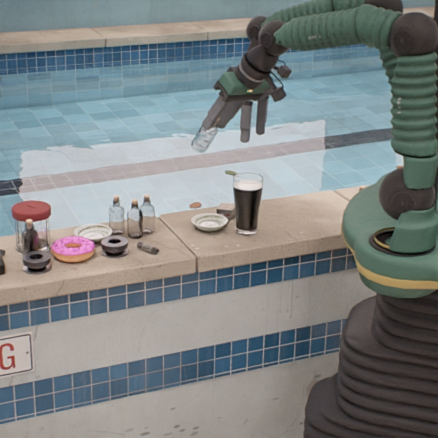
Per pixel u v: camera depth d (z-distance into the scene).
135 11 5.036
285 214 2.630
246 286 2.486
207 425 2.603
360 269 1.941
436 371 2.085
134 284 2.348
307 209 2.668
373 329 2.145
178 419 2.556
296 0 5.391
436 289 1.912
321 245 2.508
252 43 2.324
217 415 2.605
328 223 2.577
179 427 2.567
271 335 2.577
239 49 5.075
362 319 2.229
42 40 4.642
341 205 2.701
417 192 1.848
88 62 4.768
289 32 1.924
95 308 2.328
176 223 2.554
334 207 2.686
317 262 2.551
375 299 2.317
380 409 2.153
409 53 1.772
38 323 2.280
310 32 1.893
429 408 2.129
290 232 2.514
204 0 5.169
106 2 4.957
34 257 2.283
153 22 5.098
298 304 2.580
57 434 2.418
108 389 2.428
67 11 4.892
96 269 2.284
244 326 2.533
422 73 1.778
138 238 2.459
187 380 2.518
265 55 1.978
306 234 2.504
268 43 1.959
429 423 2.139
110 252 2.355
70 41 4.672
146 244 2.384
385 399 2.143
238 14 5.279
